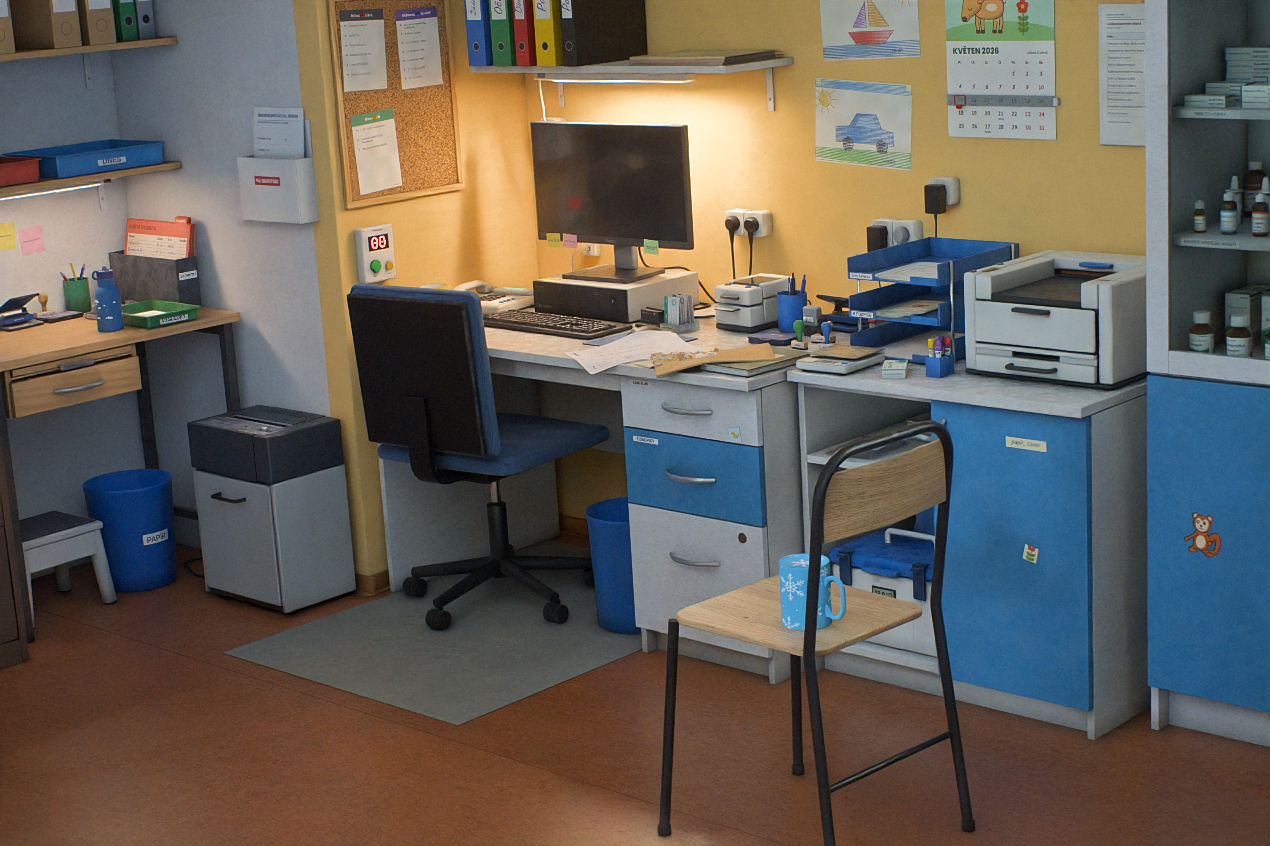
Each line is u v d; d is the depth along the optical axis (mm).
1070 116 4931
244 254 5976
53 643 5631
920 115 5214
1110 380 4495
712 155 5695
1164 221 4321
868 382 4738
